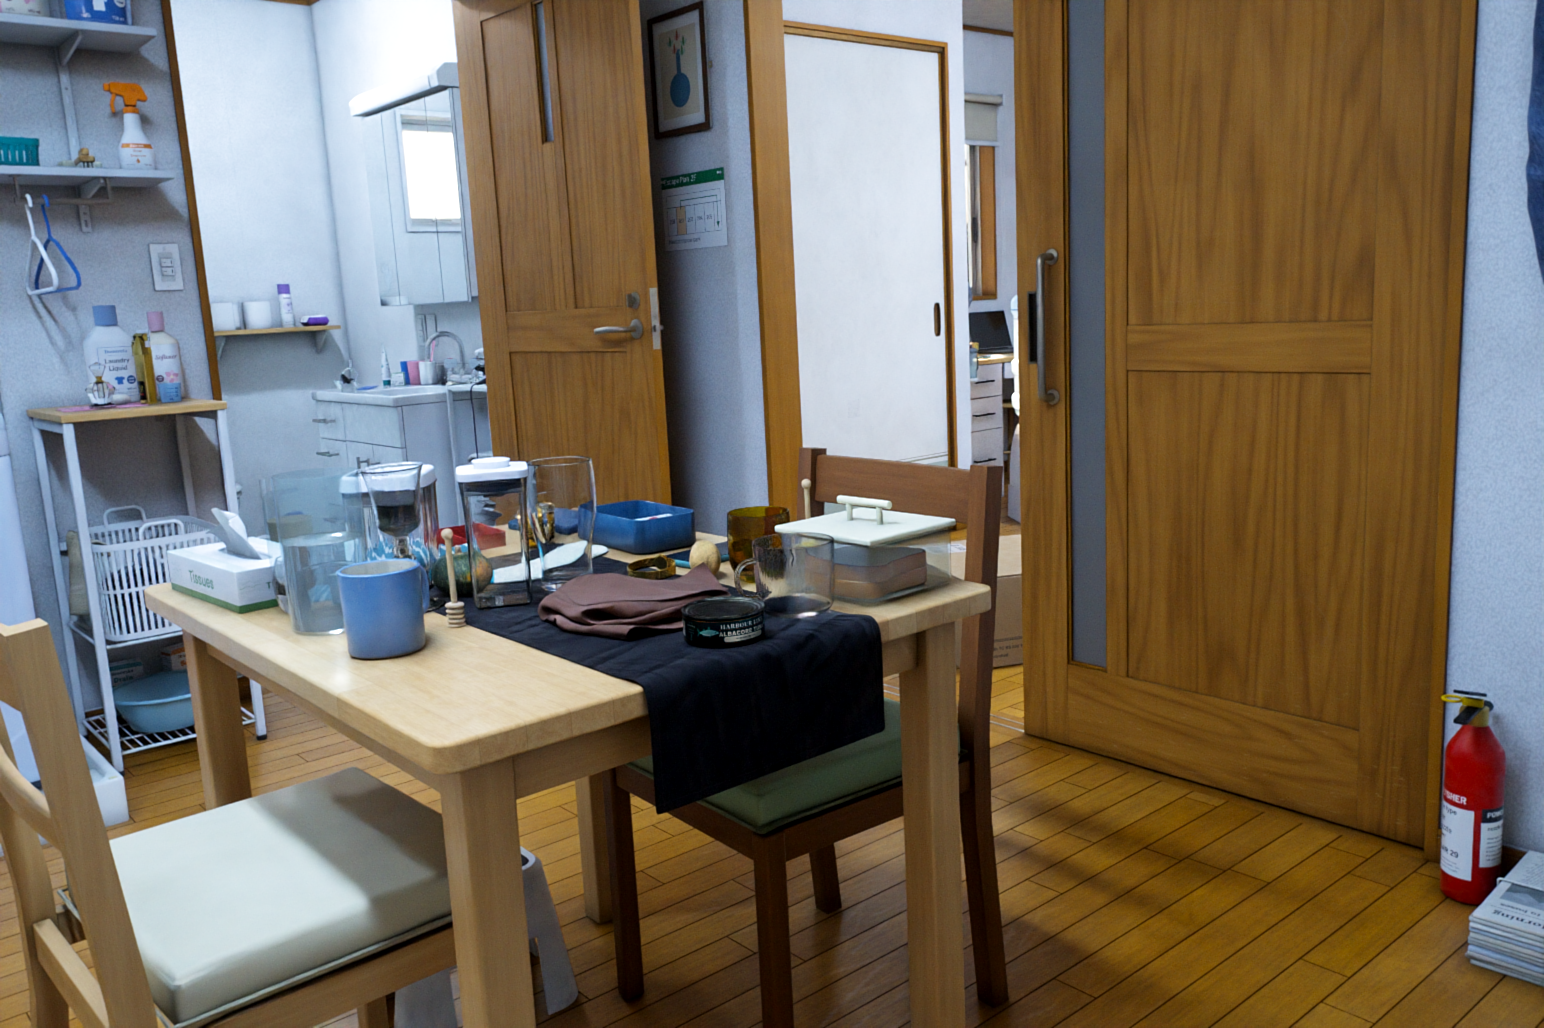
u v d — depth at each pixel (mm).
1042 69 2600
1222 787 2528
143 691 3219
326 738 3137
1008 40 6732
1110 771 2673
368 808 1514
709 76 3397
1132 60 2445
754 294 3392
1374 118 2117
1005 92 6758
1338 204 2183
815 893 2133
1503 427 2017
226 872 1358
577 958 2015
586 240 3414
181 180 3273
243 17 5185
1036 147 2640
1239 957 1922
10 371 3066
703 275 3551
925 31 5005
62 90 3071
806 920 2100
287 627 1410
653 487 3352
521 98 3543
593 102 3294
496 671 1195
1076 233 2611
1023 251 2706
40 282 3089
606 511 1857
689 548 1746
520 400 3800
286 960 1216
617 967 1894
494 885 1081
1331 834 2325
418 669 1216
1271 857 2245
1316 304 2239
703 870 2303
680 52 3467
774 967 1548
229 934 1220
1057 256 2637
